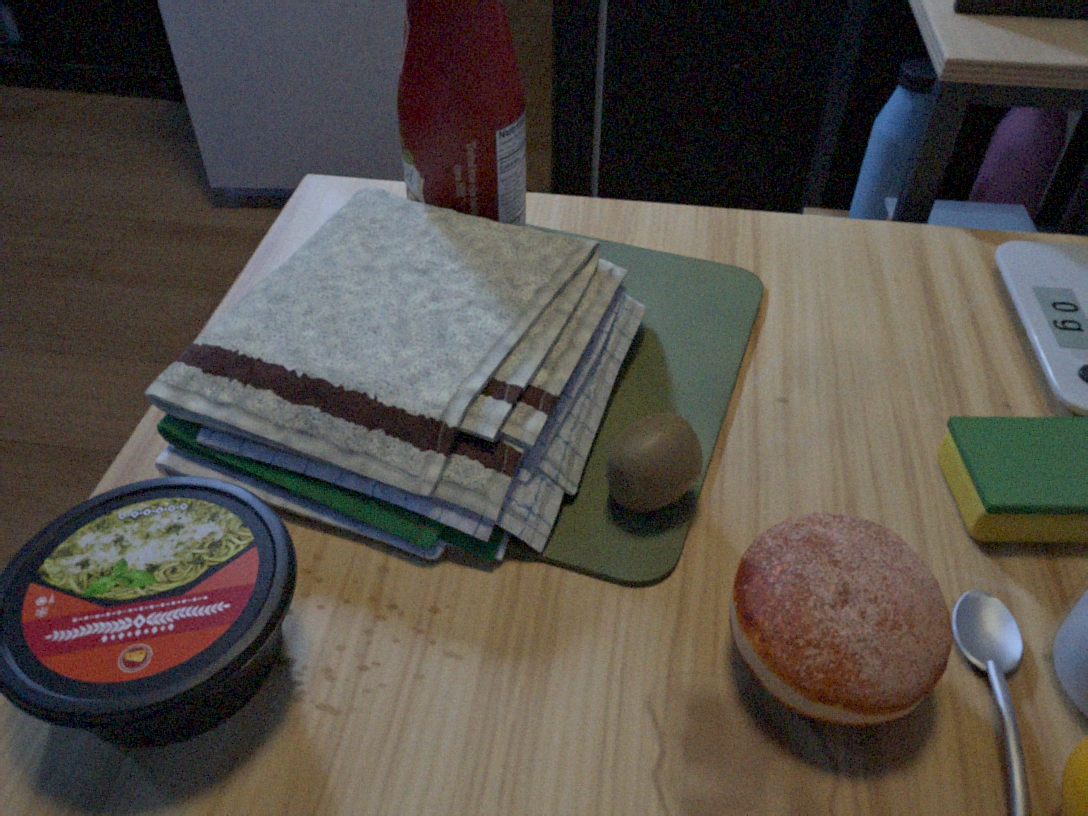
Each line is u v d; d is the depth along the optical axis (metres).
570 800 0.358
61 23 2.327
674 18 1.173
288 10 1.752
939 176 0.666
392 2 1.742
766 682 0.367
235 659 0.342
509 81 0.543
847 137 1.249
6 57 2.424
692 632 0.413
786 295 0.599
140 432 0.501
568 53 1.223
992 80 0.611
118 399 1.615
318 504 0.452
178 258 1.931
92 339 1.734
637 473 0.427
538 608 0.421
